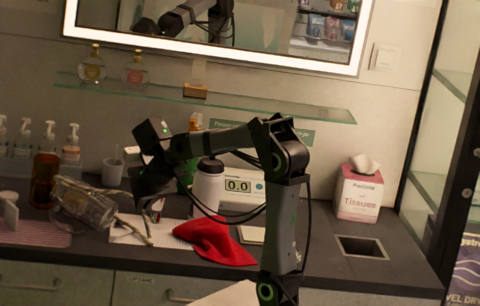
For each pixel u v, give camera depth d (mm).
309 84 2588
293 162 1786
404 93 2636
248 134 1828
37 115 2507
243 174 2581
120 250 2174
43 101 2497
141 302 2186
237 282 2204
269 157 1789
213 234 2246
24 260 2108
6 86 2470
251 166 2642
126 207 2410
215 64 2532
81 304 2166
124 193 2166
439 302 2301
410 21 2570
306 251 1857
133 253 2172
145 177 2036
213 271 2184
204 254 2209
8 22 2417
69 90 2498
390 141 2678
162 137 1997
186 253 2221
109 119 2539
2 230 2157
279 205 1809
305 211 2600
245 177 2574
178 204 2488
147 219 2136
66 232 2206
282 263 1833
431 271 2372
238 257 2236
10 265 2109
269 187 1817
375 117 2647
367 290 2259
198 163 2349
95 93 2510
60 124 2524
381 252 2431
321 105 2613
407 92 2637
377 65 2584
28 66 2462
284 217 1827
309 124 2626
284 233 1837
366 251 2500
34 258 2110
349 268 2303
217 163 2336
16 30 2427
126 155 2076
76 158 2481
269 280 1832
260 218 2497
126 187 2534
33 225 2210
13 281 2123
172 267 2166
